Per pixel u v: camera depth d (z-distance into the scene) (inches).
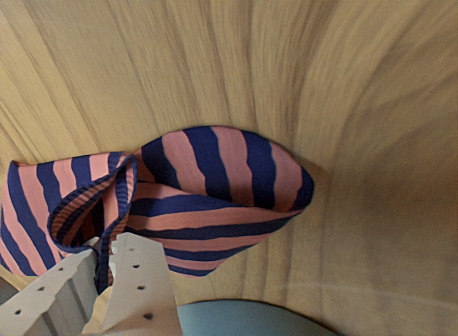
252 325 5.54
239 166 3.41
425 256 3.99
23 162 4.48
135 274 2.71
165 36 2.65
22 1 2.71
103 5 2.58
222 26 2.45
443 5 2.38
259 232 3.35
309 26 2.39
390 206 3.51
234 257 4.97
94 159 3.93
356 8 2.34
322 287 4.98
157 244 3.17
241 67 2.66
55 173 4.25
